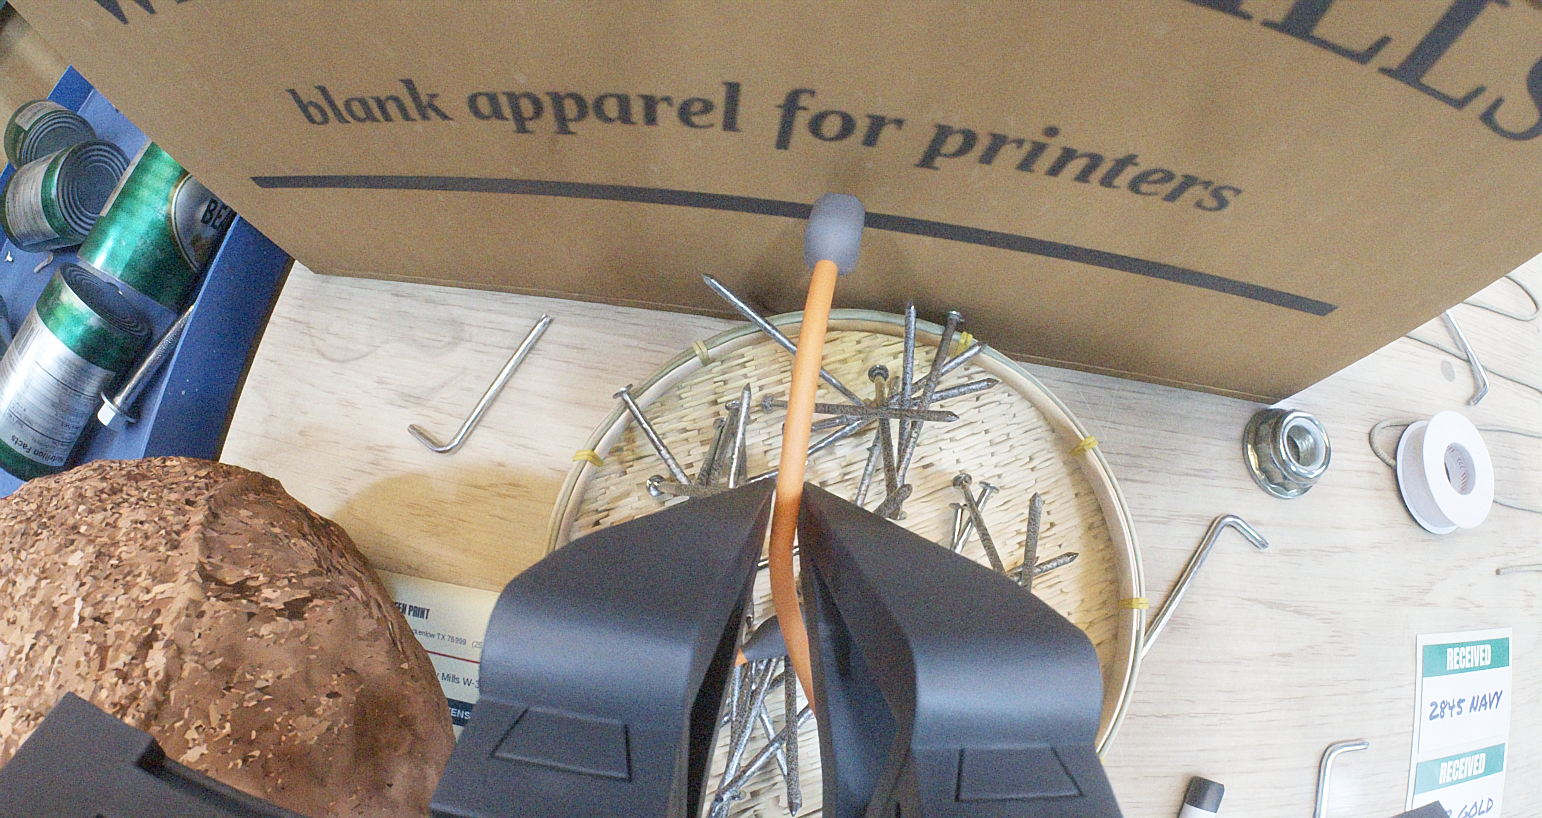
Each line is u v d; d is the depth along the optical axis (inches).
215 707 3.07
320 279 10.34
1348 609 8.40
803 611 7.25
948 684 2.14
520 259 8.87
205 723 2.96
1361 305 6.25
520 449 9.30
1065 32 4.04
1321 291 6.23
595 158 6.37
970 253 7.12
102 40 4.14
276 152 6.52
